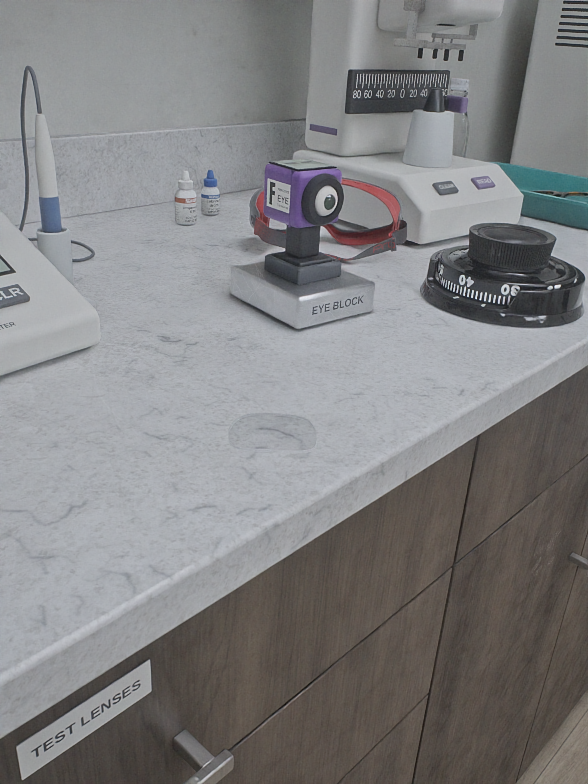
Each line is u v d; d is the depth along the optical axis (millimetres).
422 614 606
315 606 468
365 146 910
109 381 493
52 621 298
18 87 797
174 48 920
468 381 523
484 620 732
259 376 512
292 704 491
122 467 401
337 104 880
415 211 809
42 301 509
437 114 850
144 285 669
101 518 360
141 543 345
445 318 635
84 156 858
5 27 766
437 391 506
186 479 394
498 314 624
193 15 924
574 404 704
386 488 440
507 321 623
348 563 480
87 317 518
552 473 728
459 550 616
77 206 873
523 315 622
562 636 1009
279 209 594
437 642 655
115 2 844
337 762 583
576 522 857
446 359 556
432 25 830
